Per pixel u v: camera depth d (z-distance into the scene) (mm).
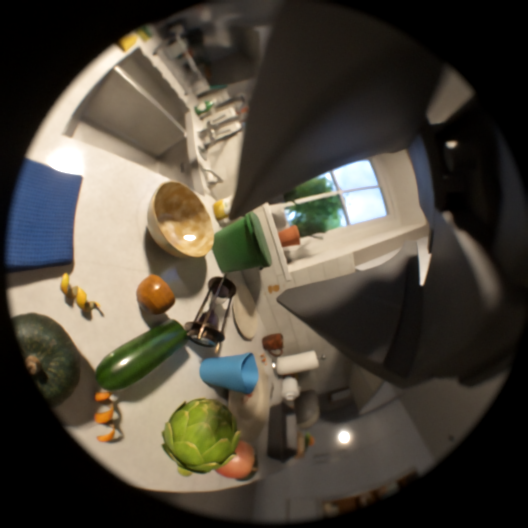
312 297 65
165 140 267
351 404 885
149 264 131
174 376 96
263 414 190
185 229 220
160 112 140
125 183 88
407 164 358
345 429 532
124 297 81
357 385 504
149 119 138
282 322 565
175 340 101
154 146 259
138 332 83
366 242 544
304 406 466
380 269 55
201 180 344
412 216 491
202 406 66
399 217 604
